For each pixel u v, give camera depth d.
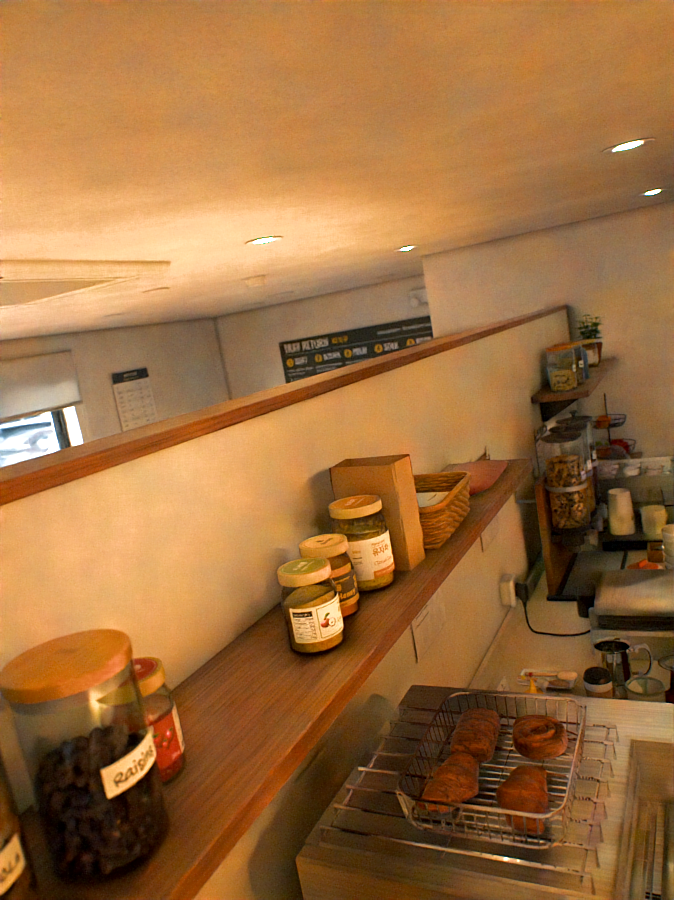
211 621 0.948
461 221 2.711
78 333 5.191
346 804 0.971
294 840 1.083
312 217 1.987
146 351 5.814
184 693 0.853
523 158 1.688
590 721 1.057
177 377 6.132
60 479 0.738
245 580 1.023
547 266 3.713
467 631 1.889
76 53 0.716
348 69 0.897
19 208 1.296
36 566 0.711
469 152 1.513
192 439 0.942
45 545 0.722
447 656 1.739
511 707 1.131
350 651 0.884
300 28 0.752
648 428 3.679
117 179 1.219
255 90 0.912
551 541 2.427
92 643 0.591
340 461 1.314
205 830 0.601
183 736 0.756
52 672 0.547
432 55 0.902
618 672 1.777
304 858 0.886
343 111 1.067
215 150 1.151
